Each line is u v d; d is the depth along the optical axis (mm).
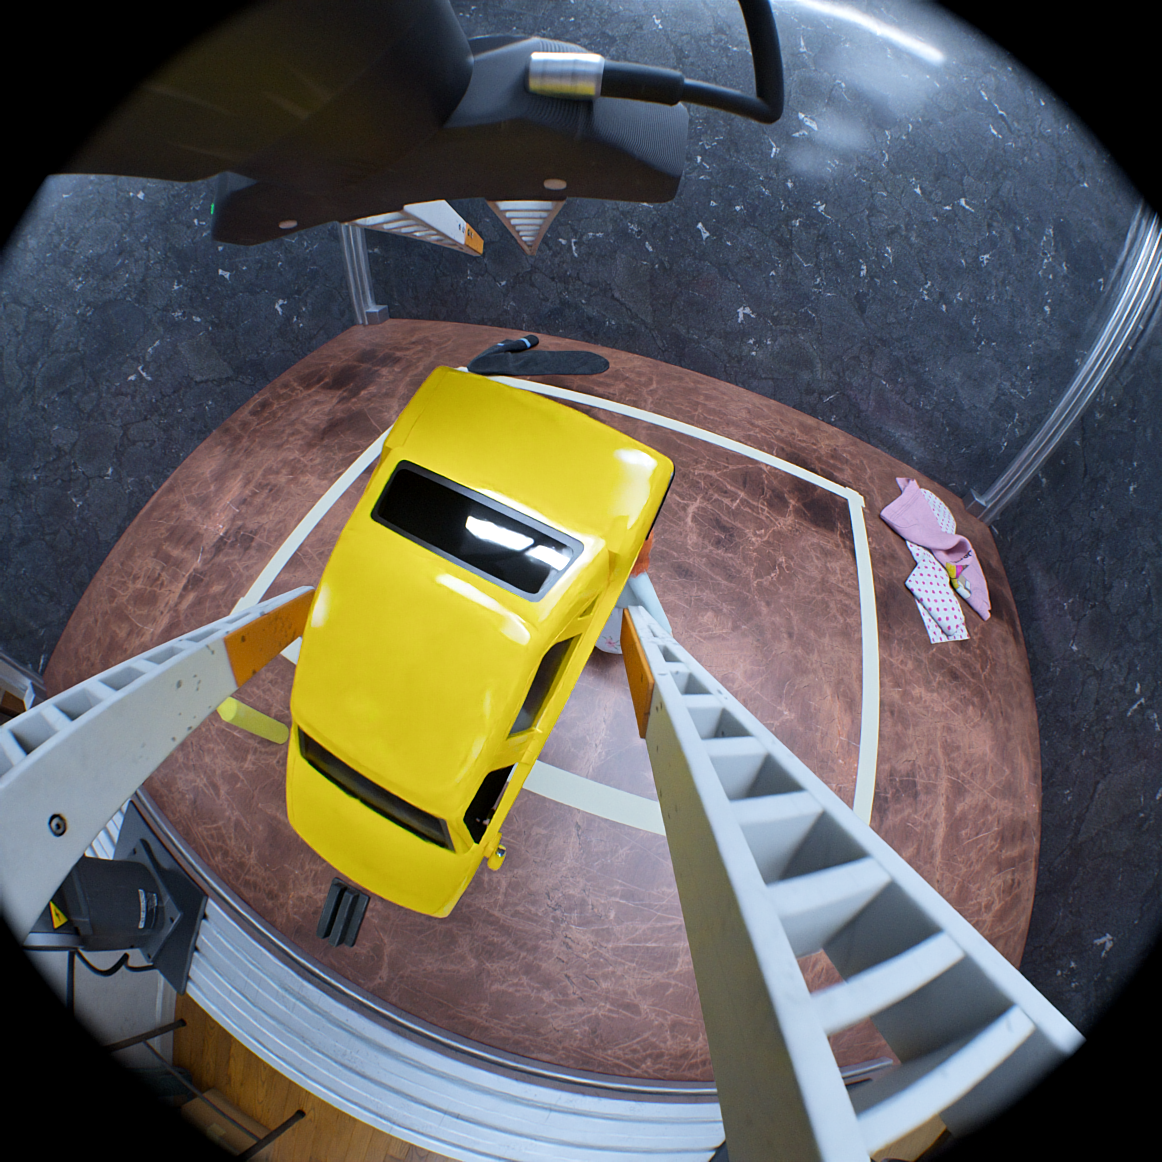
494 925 206
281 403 505
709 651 342
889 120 157
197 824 189
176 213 170
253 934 137
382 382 537
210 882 156
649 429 510
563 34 174
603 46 190
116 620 264
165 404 342
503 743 75
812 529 443
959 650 368
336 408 495
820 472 512
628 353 639
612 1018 168
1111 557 219
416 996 161
